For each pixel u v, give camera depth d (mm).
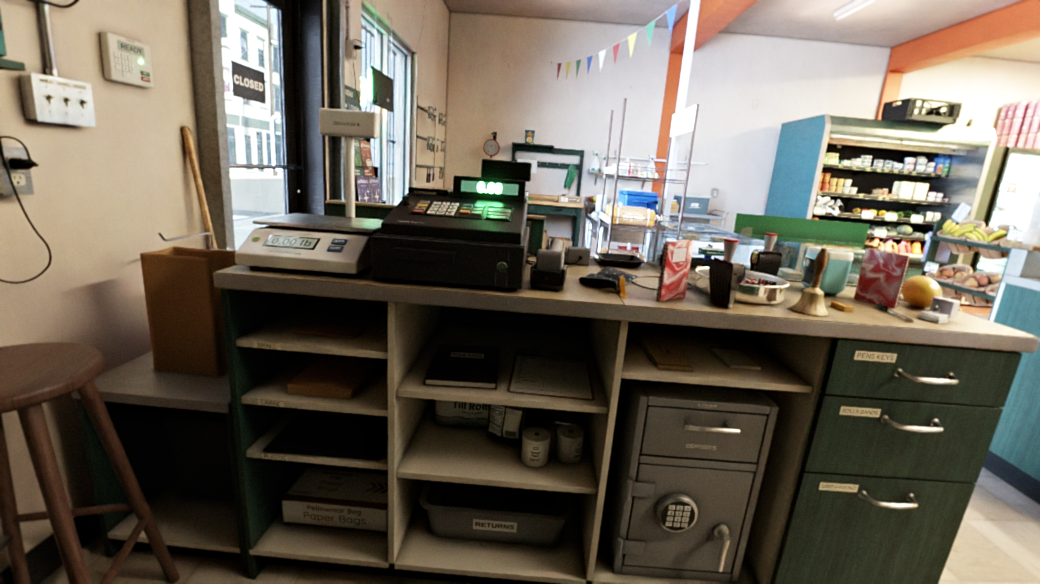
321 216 1361
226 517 1438
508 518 1362
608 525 1438
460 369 1290
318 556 1302
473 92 6099
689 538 1285
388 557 1294
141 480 1450
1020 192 5596
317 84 2677
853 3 4561
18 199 1086
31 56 1137
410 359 1309
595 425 1359
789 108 6025
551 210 5927
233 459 1257
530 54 5967
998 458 2122
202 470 1470
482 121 6183
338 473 1515
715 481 1239
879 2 4531
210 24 1647
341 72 2748
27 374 908
